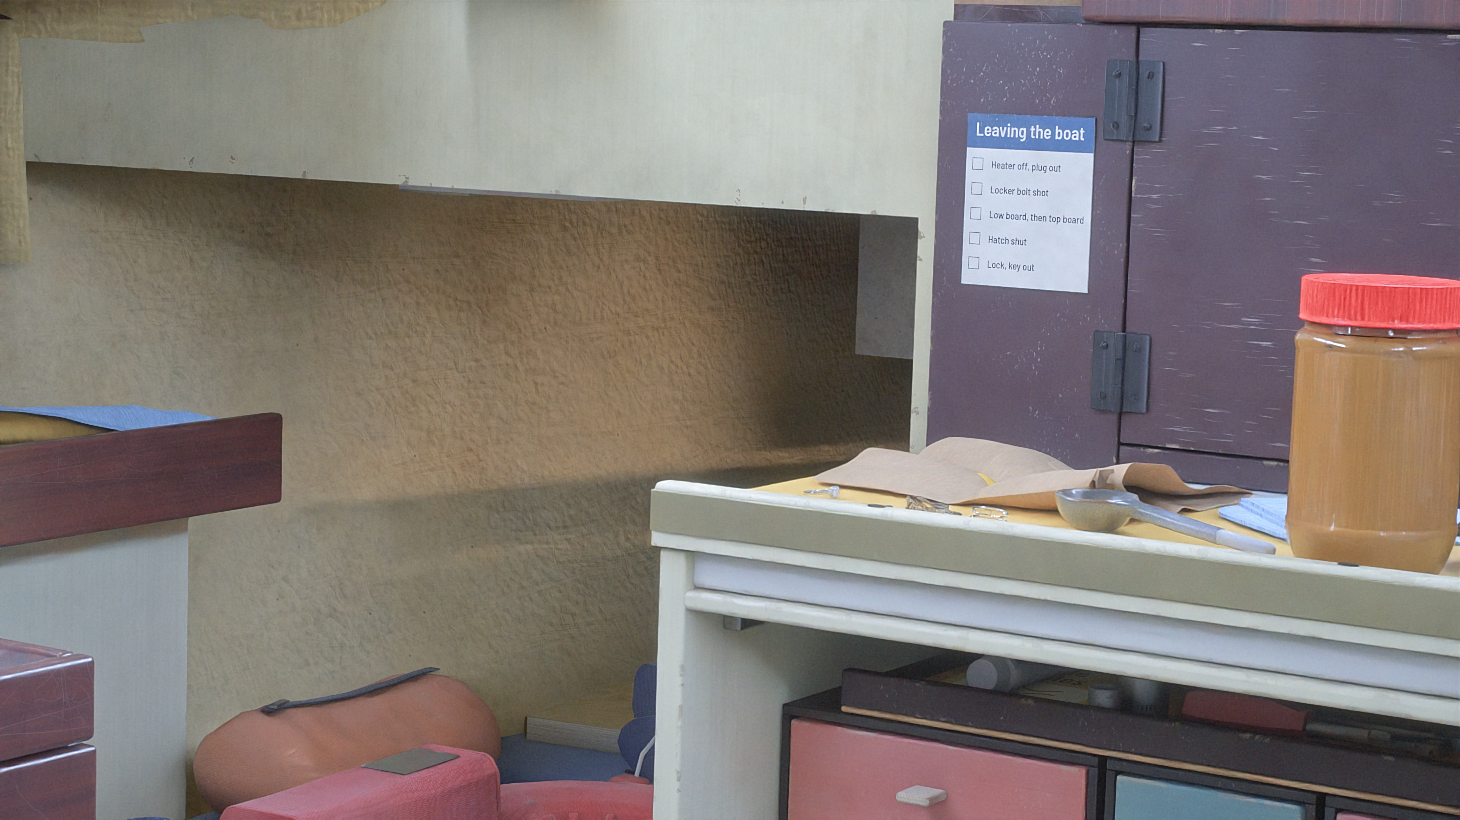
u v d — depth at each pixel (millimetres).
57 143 2366
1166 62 1821
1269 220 1793
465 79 2138
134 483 2125
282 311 2658
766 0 1993
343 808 1985
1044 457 1828
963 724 1709
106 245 2516
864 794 1746
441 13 2145
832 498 1712
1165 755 1640
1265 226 1795
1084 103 1855
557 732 2596
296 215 2677
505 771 2509
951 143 1909
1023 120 1878
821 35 1972
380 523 2702
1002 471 1805
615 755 2564
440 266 2811
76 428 2154
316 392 2678
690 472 3020
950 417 1926
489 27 2122
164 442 2148
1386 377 1464
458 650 2721
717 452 3058
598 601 2869
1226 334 1815
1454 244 1732
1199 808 1629
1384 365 1464
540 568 2830
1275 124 1786
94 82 2337
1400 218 1748
